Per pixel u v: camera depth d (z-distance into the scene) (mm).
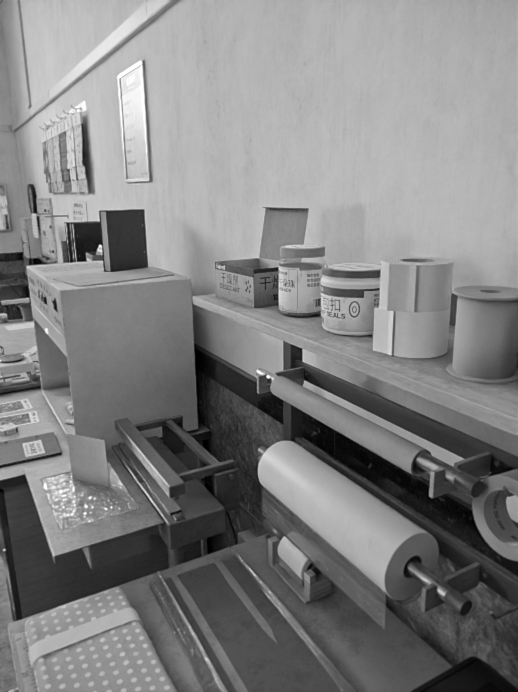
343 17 1151
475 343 643
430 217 1023
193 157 1894
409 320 733
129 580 2018
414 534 923
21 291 5431
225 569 1361
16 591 1822
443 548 992
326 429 1366
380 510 993
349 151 1193
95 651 1064
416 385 656
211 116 1734
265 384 1265
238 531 1959
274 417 1590
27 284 5422
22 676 1067
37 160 4568
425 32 974
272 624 1185
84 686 991
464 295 636
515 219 874
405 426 1033
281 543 1322
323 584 1253
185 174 1973
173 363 1915
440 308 731
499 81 864
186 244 2056
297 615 1209
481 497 810
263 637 1151
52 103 3749
